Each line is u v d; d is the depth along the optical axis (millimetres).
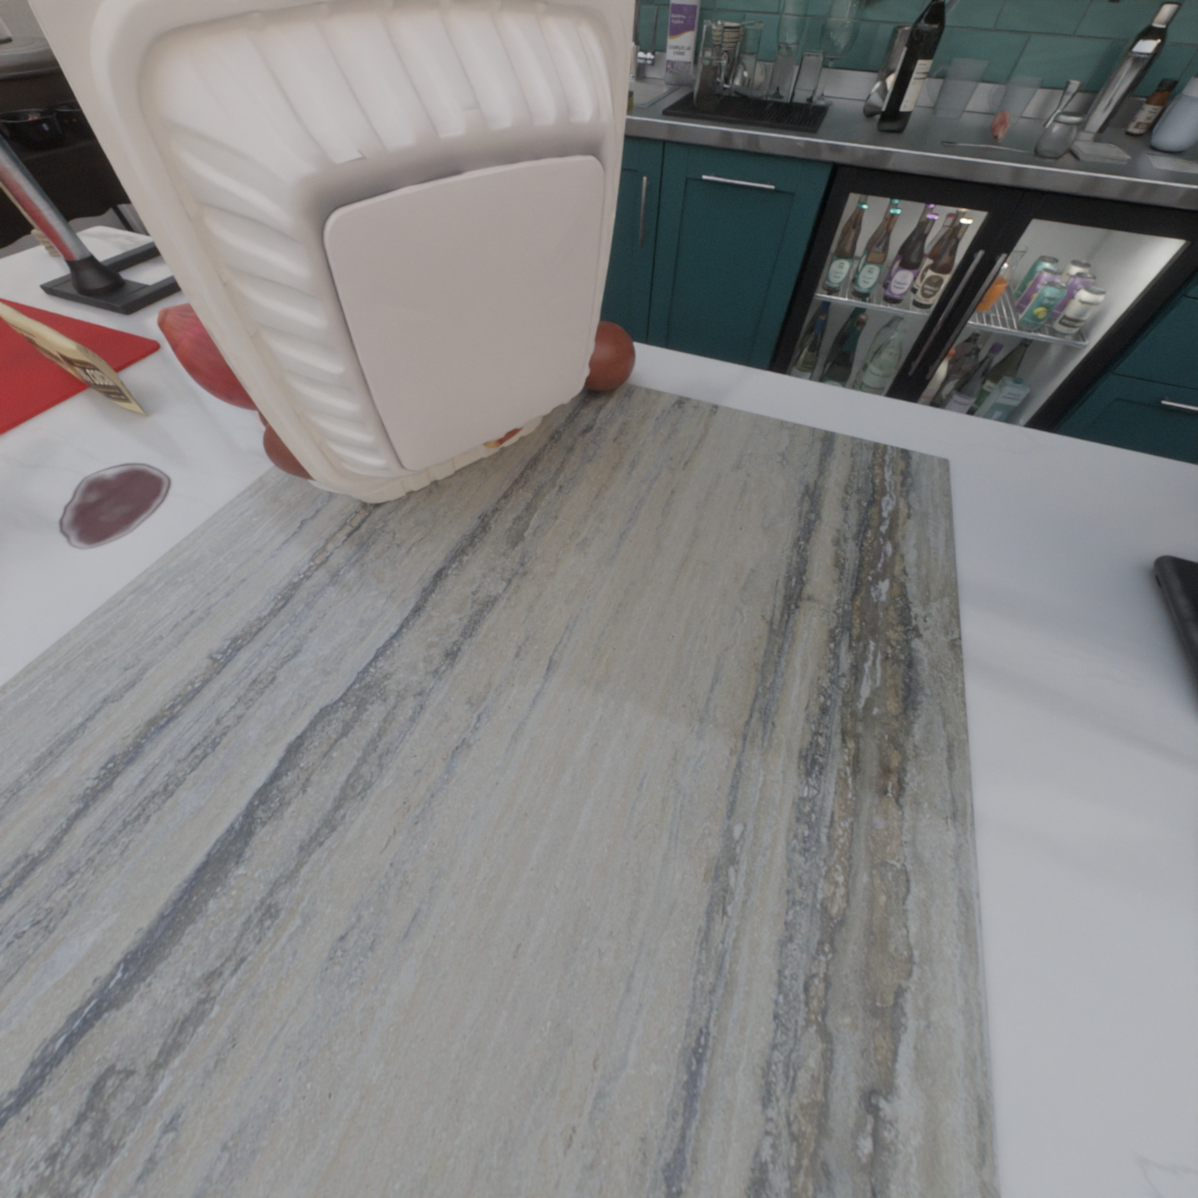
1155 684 291
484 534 345
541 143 191
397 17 160
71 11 121
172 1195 163
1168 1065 191
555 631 299
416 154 166
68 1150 169
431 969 201
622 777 248
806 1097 181
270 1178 166
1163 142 1161
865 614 313
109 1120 173
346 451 262
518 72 181
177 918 209
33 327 387
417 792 241
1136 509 383
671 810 240
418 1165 169
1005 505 381
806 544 348
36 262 595
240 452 394
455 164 176
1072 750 265
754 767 253
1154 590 334
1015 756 263
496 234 204
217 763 247
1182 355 1238
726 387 471
